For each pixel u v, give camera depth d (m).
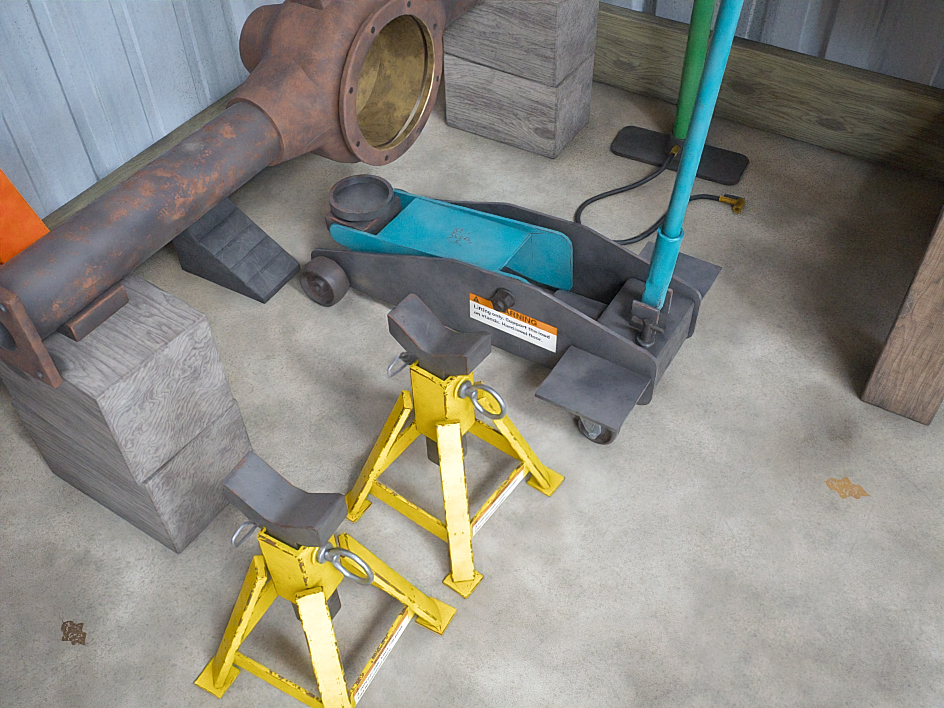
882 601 1.004
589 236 1.209
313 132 1.067
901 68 1.466
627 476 1.123
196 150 0.972
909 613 0.993
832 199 1.494
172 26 1.329
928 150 1.488
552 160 1.580
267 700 0.938
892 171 1.544
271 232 1.456
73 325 0.887
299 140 1.058
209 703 0.937
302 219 1.478
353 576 0.815
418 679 0.951
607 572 1.033
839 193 1.504
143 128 1.353
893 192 1.504
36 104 1.185
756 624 0.987
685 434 1.166
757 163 1.565
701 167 1.546
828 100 1.524
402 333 0.911
